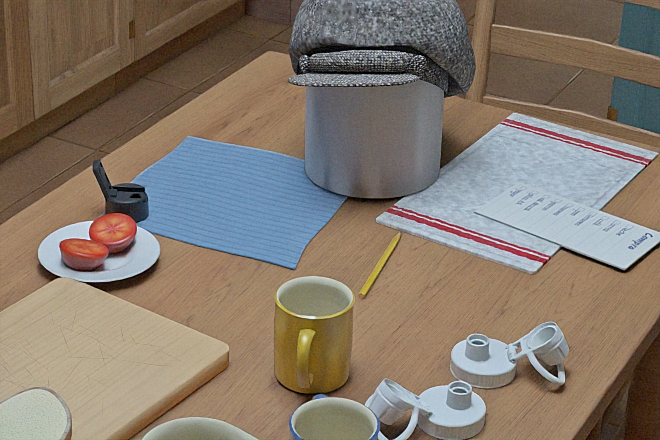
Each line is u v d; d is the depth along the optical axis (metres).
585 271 1.910
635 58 2.535
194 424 1.317
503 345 1.732
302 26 1.995
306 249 1.932
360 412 1.496
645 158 2.166
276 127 2.219
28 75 3.651
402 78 1.923
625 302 1.853
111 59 3.932
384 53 1.935
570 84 4.250
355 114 1.988
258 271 1.884
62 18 3.712
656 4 2.495
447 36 1.964
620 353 1.760
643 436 2.288
